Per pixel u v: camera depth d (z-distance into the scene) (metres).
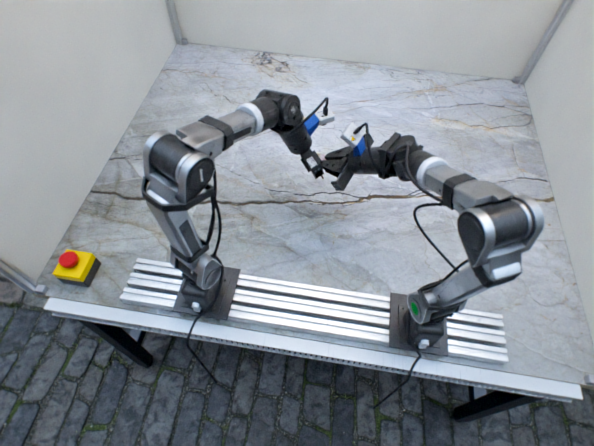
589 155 0.999
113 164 1.162
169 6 1.396
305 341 0.882
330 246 1.021
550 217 1.090
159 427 1.463
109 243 1.010
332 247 1.019
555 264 1.006
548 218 1.088
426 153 0.676
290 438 1.457
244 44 1.492
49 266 0.969
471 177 0.590
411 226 1.062
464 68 1.431
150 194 0.594
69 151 0.996
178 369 1.586
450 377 0.848
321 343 0.881
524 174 1.178
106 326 1.192
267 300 0.906
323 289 0.919
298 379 1.572
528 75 1.394
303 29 1.405
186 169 0.548
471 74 1.447
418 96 1.373
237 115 0.659
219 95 1.351
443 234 1.050
